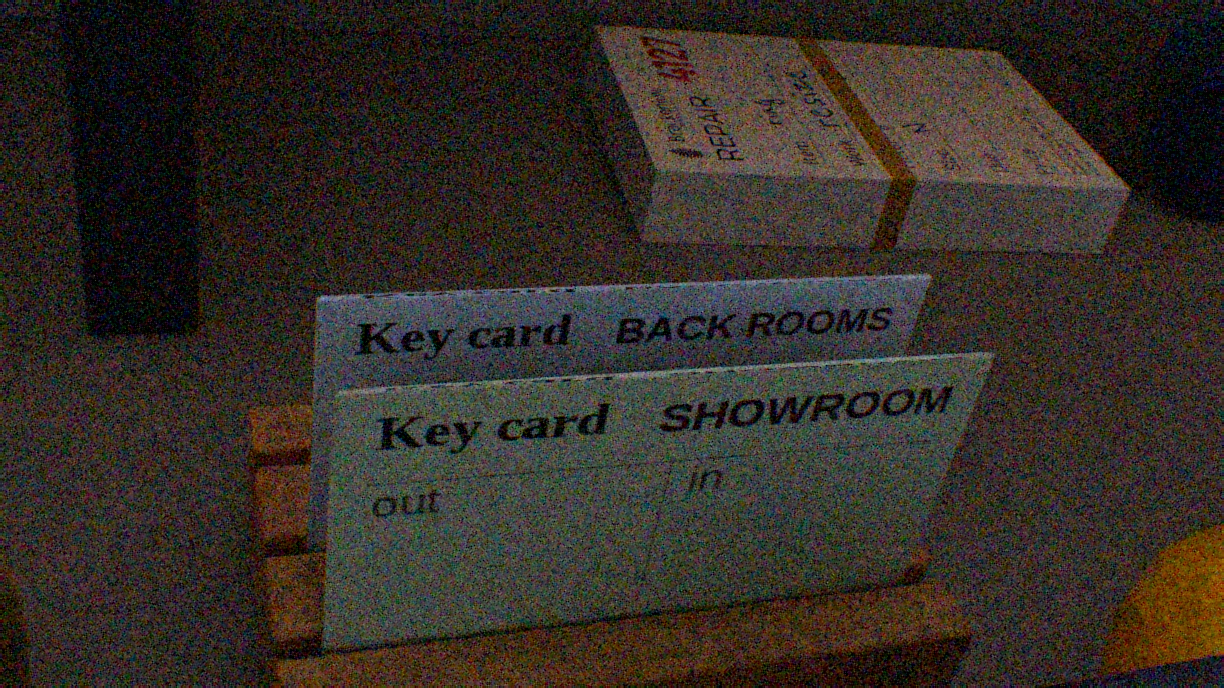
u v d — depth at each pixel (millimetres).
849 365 204
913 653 231
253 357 310
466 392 185
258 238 349
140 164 283
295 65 433
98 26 263
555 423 194
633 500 208
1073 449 330
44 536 256
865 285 225
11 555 251
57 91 395
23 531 256
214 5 443
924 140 405
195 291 306
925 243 398
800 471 215
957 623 234
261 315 323
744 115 400
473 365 212
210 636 243
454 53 459
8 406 284
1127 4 535
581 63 469
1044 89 516
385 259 351
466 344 209
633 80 407
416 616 211
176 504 268
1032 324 375
